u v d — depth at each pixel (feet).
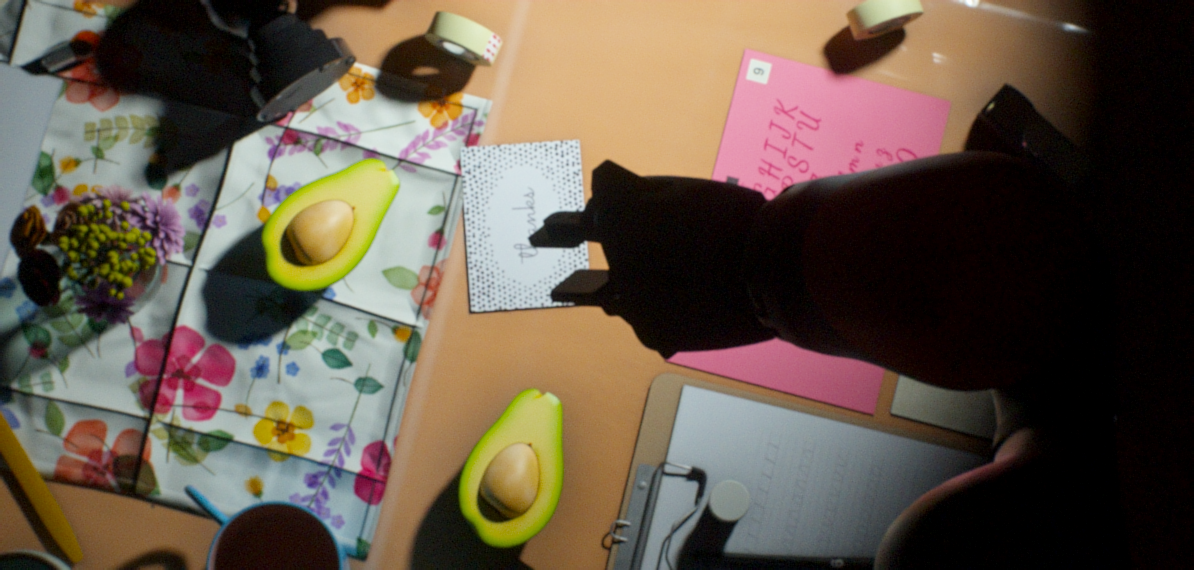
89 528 8.334
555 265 8.454
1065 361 6.294
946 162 6.100
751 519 8.358
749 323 6.519
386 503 8.361
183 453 8.362
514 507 8.213
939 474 8.387
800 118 8.529
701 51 8.554
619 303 6.817
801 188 6.378
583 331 8.438
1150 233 8.512
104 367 8.391
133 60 8.508
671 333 6.691
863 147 8.522
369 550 8.336
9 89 8.471
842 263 6.167
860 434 8.397
